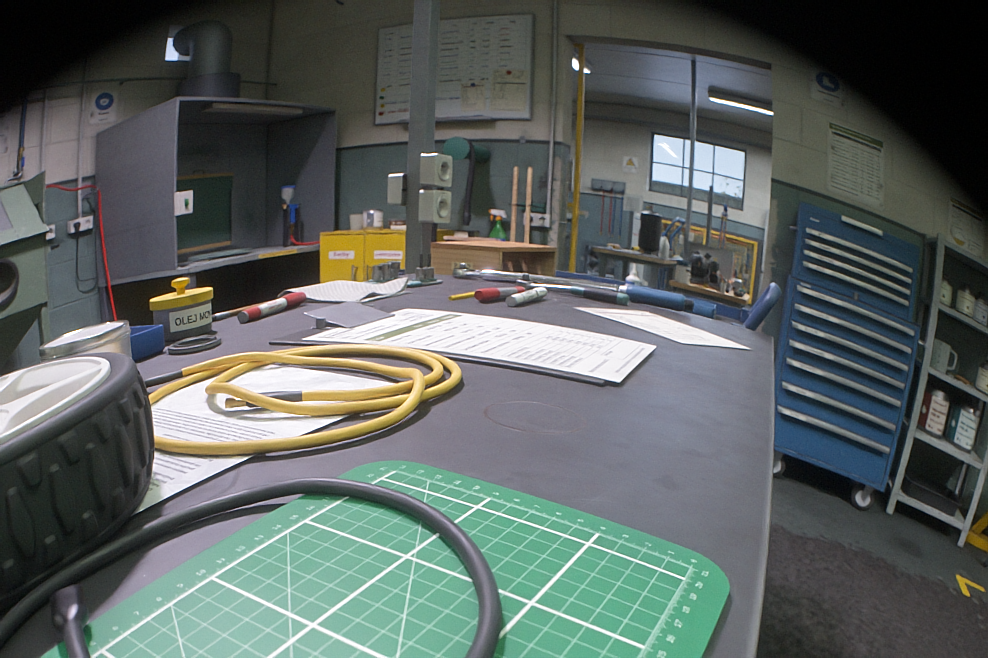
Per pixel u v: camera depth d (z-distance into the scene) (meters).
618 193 6.007
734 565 0.249
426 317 0.642
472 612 0.208
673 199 5.743
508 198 2.794
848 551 2.131
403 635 0.198
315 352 0.492
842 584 1.926
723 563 0.250
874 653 1.627
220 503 0.262
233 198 2.922
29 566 0.206
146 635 0.194
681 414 0.414
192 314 0.603
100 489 0.224
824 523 2.306
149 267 2.414
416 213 1.067
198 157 2.562
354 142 2.887
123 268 2.480
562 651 0.194
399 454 0.321
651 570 0.233
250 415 0.369
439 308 0.727
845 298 1.949
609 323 0.720
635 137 5.411
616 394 0.438
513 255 1.470
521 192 2.742
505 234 2.876
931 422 2.179
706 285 3.607
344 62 2.512
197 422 0.364
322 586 0.217
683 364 0.561
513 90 2.333
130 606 0.207
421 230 1.088
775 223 2.226
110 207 2.278
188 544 0.248
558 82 2.216
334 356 0.501
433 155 0.957
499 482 0.297
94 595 0.219
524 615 0.208
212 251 3.050
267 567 0.226
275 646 0.192
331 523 0.252
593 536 0.251
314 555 0.233
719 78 3.213
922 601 1.892
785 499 2.451
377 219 2.813
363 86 2.603
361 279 3.007
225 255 2.660
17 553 0.199
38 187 1.590
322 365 0.463
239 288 3.590
